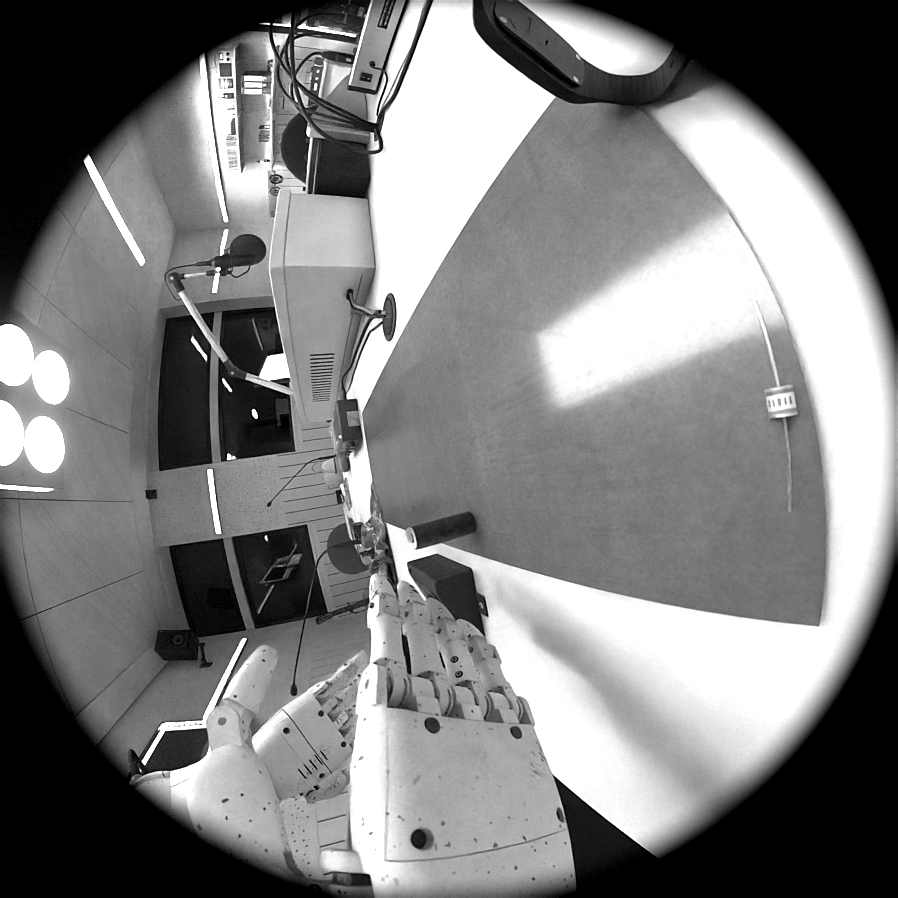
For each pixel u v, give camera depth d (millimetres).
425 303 244
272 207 2596
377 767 51
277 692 1371
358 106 383
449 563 265
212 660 1672
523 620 177
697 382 71
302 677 1563
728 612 62
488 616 222
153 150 1207
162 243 1994
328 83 1173
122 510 1513
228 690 64
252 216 2621
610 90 52
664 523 86
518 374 150
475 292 173
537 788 57
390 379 373
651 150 58
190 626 2039
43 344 610
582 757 122
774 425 51
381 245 361
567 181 93
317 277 383
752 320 51
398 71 223
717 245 54
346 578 2669
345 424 639
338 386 863
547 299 122
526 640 175
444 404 237
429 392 262
